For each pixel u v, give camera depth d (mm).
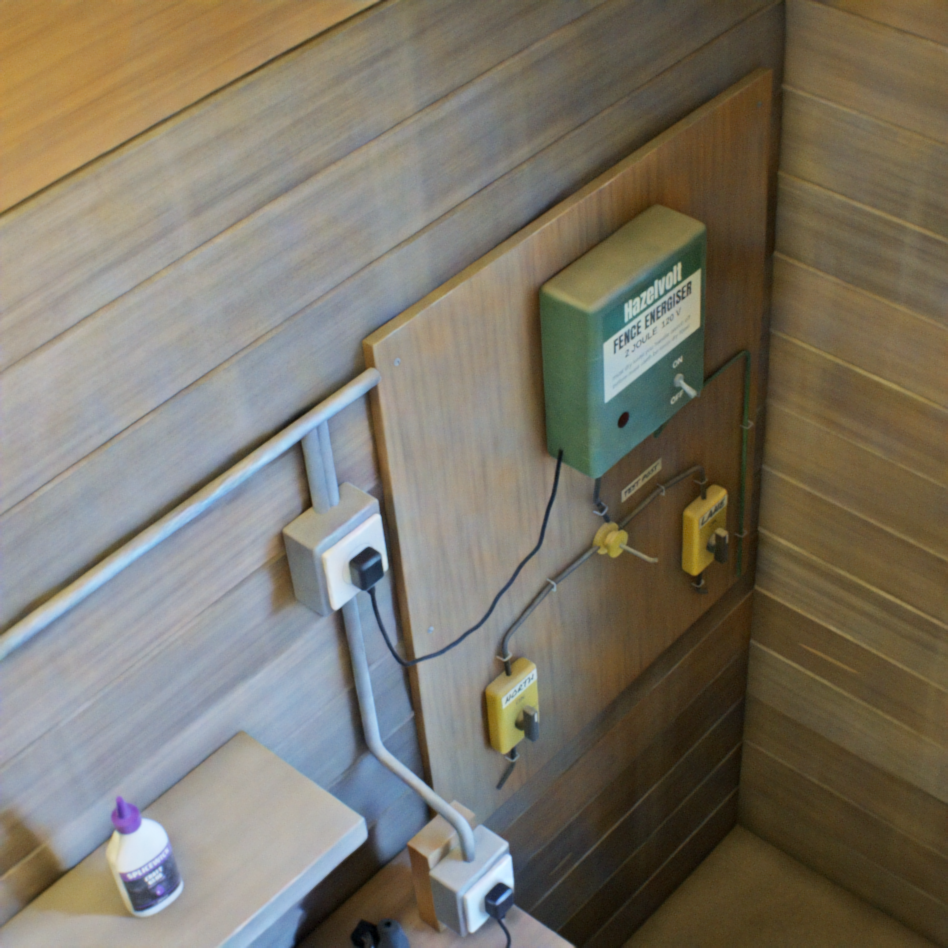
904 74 2134
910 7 2068
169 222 1534
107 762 1795
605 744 2746
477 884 2150
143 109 1450
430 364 1904
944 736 2812
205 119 1512
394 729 2224
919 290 2321
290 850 1824
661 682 2809
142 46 1418
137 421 1620
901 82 2145
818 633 2894
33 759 1700
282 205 1640
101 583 1634
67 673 1687
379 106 1683
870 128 2224
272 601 1900
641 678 2739
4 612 1583
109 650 1722
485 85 1797
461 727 2314
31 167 1384
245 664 1911
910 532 2602
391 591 2077
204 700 1880
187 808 1873
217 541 1782
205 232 1575
